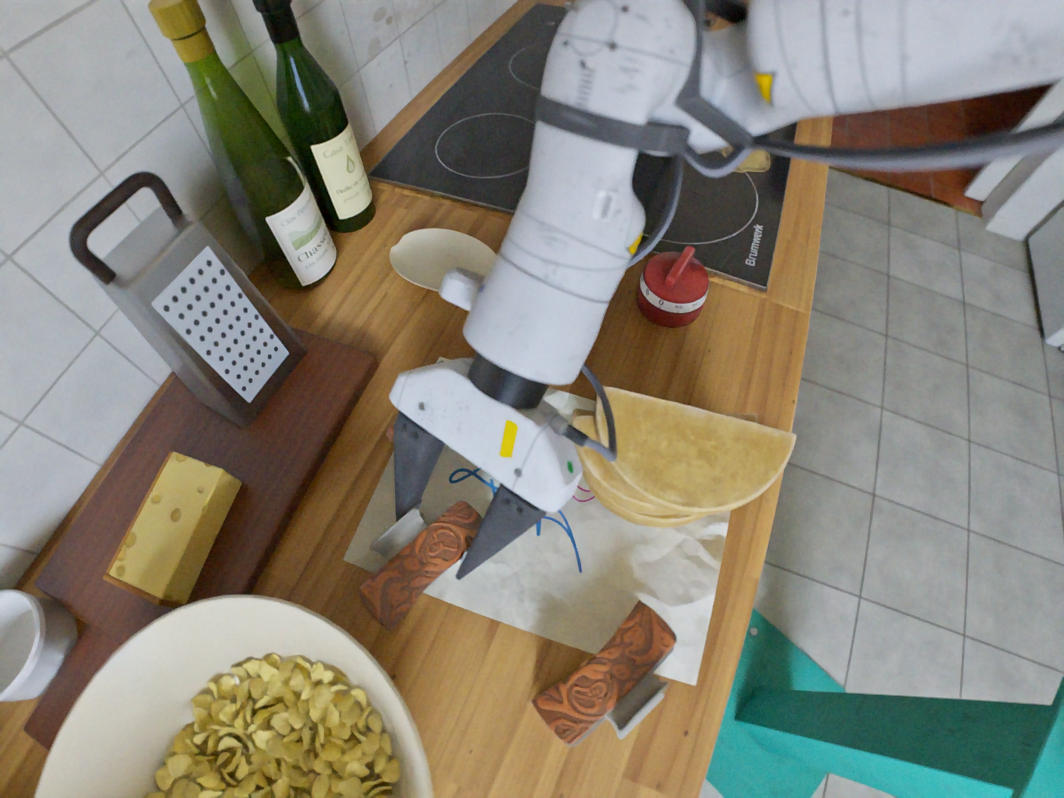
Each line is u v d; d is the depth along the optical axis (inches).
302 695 13.01
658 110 9.01
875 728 24.78
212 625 12.39
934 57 6.11
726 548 16.09
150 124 15.36
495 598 15.60
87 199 14.36
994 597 46.58
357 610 15.51
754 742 41.62
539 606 15.45
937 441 55.28
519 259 10.53
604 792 12.92
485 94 28.52
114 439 18.28
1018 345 61.48
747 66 8.90
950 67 6.13
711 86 9.22
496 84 29.05
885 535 50.41
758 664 44.83
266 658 13.80
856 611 46.95
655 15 7.81
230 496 16.33
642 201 23.54
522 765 13.33
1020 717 17.50
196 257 13.53
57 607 14.86
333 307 21.34
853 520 51.40
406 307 21.17
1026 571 47.60
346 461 17.96
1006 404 57.26
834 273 67.92
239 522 16.22
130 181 11.61
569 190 9.65
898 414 57.17
